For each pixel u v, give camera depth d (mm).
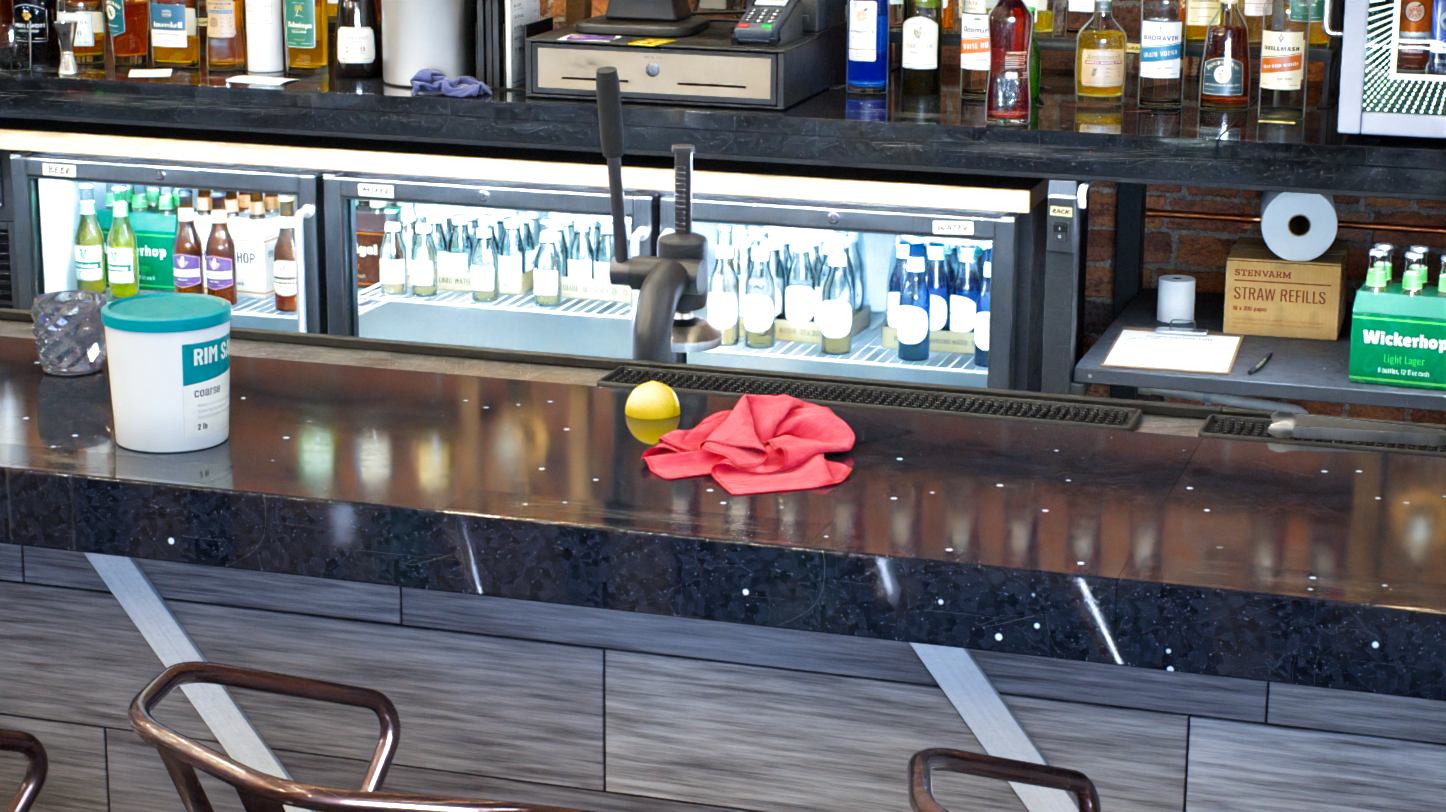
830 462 2791
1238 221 5625
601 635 2894
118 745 3110
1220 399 5712
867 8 5276
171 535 2741
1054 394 3091
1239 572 2474
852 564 2528
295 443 2874
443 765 2987
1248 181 4812
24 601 3102
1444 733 2645
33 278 5696
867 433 2924
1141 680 2725
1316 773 2693
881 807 2842
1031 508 2662
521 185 5352
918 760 2194
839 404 3058
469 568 2649
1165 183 4889
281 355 3307
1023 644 2496
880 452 2852
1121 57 5171
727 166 5238
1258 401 5692
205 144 5491
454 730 2973
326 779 3037
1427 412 5613
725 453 2779
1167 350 5147
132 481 2741
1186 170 4840
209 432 2850
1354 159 4748
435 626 2952
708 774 2893
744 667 2852
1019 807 2796
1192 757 2727
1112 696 2739
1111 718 2744
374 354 3314
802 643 2827
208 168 5518
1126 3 5604
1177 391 5736
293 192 5469
